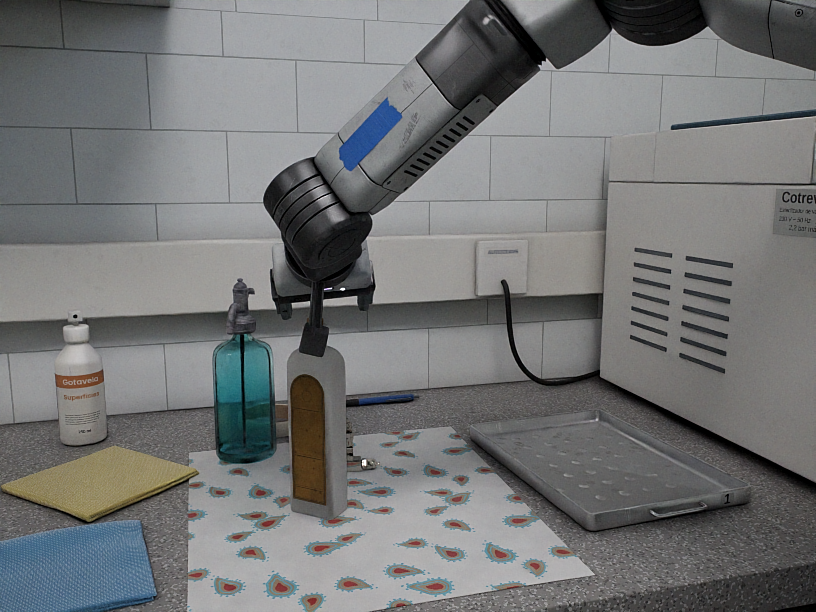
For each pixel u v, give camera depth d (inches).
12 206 39.25
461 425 40.72
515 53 21.66
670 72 48.60
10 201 39.18
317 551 27.08
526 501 31.28
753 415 35.08
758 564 26.36
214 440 38.45
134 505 30.96
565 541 27.90
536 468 34.48
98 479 32.71
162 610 23.54
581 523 28.94
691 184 38.60
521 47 21.59
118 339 41.80
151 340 42.31
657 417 42.13
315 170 24.56
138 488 31.73
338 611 23.39
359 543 27.66
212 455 36.31
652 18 20.61
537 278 46.49
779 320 33.24
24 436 39.14
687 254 39.12
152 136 40.56
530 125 46.52
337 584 24.91
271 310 43.92
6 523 29.45
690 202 38.69
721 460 35.85
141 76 39.92
